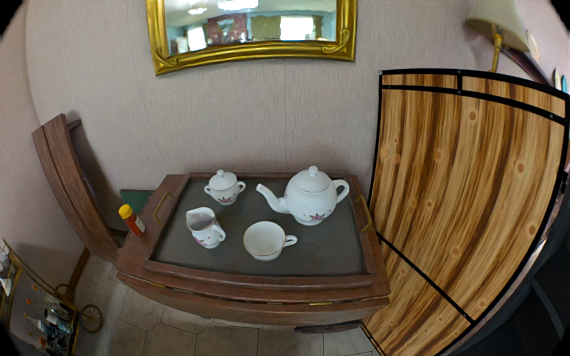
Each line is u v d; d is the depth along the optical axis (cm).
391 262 56.7
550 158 10.4
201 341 76.2
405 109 44.9
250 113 62.5
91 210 72.7
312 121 63.9
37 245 49.9
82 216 76.9
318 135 67.2
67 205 75.1
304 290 38.0
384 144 55.5
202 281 38.0
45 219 62.5
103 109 57.4
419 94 39.2
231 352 73.4
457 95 29.1
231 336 80.6
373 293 36.1
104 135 65.8
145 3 34.1
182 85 55.3
